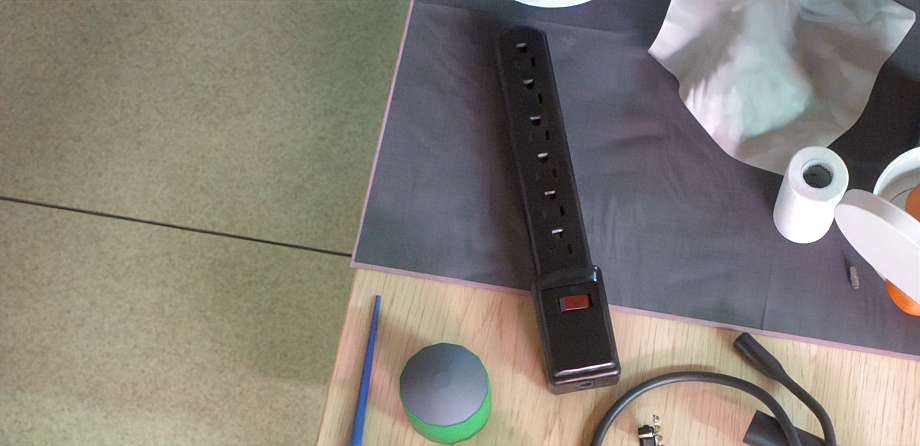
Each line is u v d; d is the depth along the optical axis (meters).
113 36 2.013
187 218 1.945
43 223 1.944
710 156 1.158
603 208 1.147
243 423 1.874
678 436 1.102
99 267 1.928
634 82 1.175
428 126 1.165
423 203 1.149
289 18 2.020
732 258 1.137
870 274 1.133
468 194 1.150
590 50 1.182
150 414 1.877
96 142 1.973
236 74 1.999
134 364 1.894
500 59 1.150
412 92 1.173
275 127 1.979
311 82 1.995
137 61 2.004
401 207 1.148
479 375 1.064
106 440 1.869
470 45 1.183
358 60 2.004
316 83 1.995
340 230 1.941
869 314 1.125
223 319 1.910
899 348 1.118
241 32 2.015
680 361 1.117
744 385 1.090
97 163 1.966
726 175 1.154
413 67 1.178
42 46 2.010
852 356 1.118
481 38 1.185
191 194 1.954
